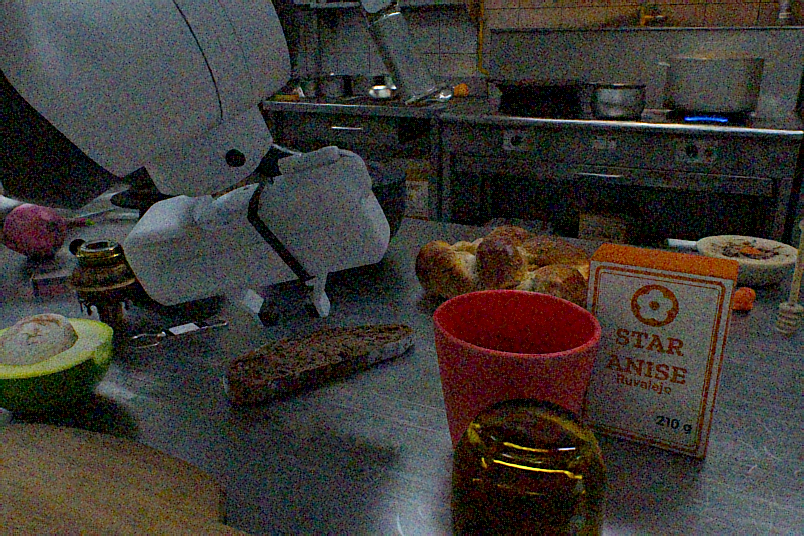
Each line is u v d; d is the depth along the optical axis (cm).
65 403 49.4
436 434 48.2
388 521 39.7
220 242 50.3
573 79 305.7
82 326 54.3
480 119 269.5
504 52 315.7
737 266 42.9
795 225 235.6
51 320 50.4
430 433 48.4
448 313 46.3
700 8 281.3
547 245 68.0
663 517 39.8
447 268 69.7
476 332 48.4
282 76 36.2
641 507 40.7
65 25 29.4
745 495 41.7
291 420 50.1
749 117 258.2
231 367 54.5
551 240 68.5
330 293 74.7
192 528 35.5
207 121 34.8
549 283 62.1
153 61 30.9
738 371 56.9
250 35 33.1
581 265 67.4
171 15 31.0
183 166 43.4
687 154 241.0
